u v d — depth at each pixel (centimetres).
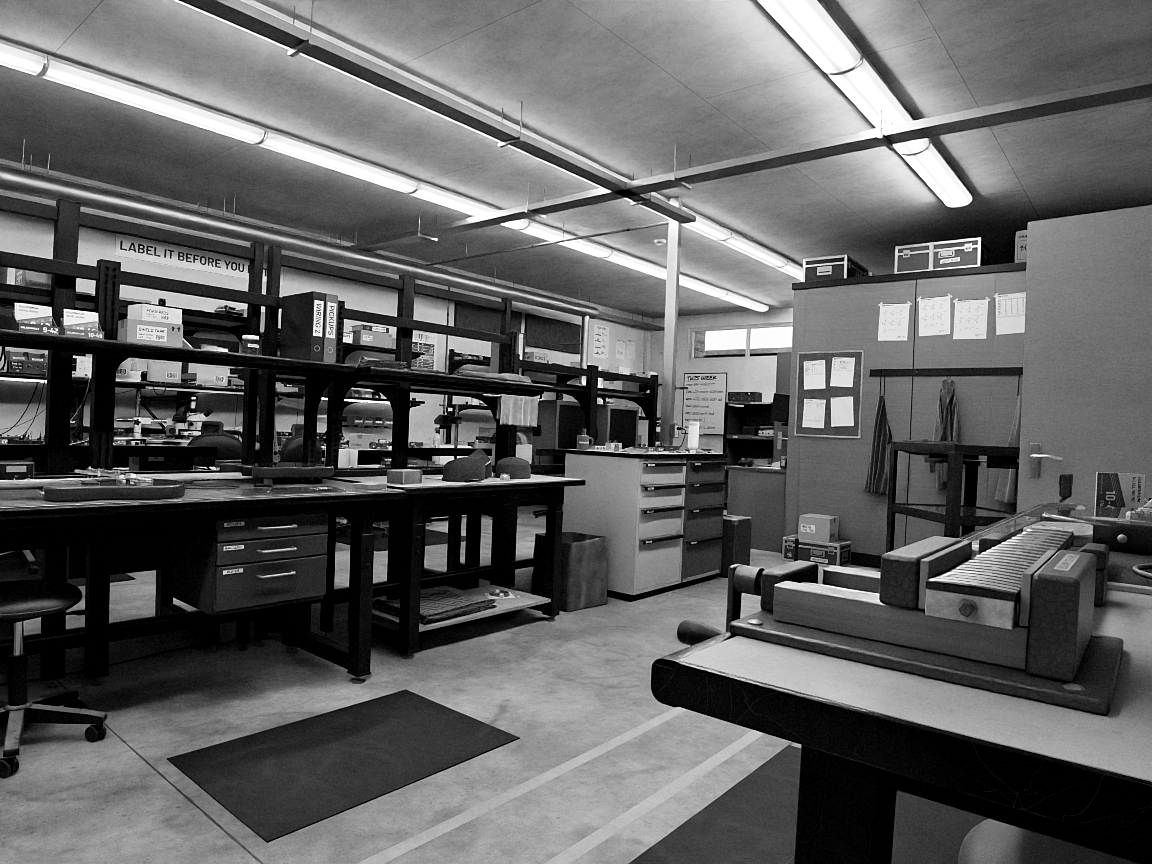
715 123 427.7
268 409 327.9
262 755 222.2
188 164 528.6
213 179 562.0
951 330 569.5
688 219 554.7
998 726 40.6
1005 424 543.9
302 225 692.4
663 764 230.4
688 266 804.4
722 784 218.2
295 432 686.2
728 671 49.1
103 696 261.0
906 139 385.7
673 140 456.2
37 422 547.0
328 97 411.2
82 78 378.3
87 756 214.2
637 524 448.5
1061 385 301.7
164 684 276.8
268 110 430.7
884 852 54.2
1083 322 296.3
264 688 279.2
